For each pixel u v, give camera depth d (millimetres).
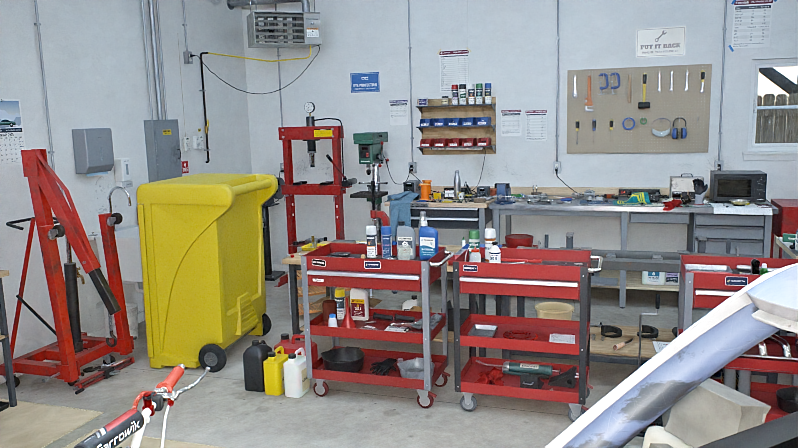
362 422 3921
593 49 6382
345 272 4050
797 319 889
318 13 6826
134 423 1741
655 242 6479
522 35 6562
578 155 6574
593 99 6429
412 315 4435
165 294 4748
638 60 6276
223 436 3798
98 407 4231
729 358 955
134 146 5873
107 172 5468
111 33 5583
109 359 4904
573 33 6415
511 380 4100
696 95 6149
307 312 4188
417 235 7215
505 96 6703
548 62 6526
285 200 7638
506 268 3782
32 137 4868
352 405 4153
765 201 5725
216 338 4736
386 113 7111
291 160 7187
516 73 6635
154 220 4675
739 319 962
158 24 6084
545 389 3955
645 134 6334
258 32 6680
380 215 4862
